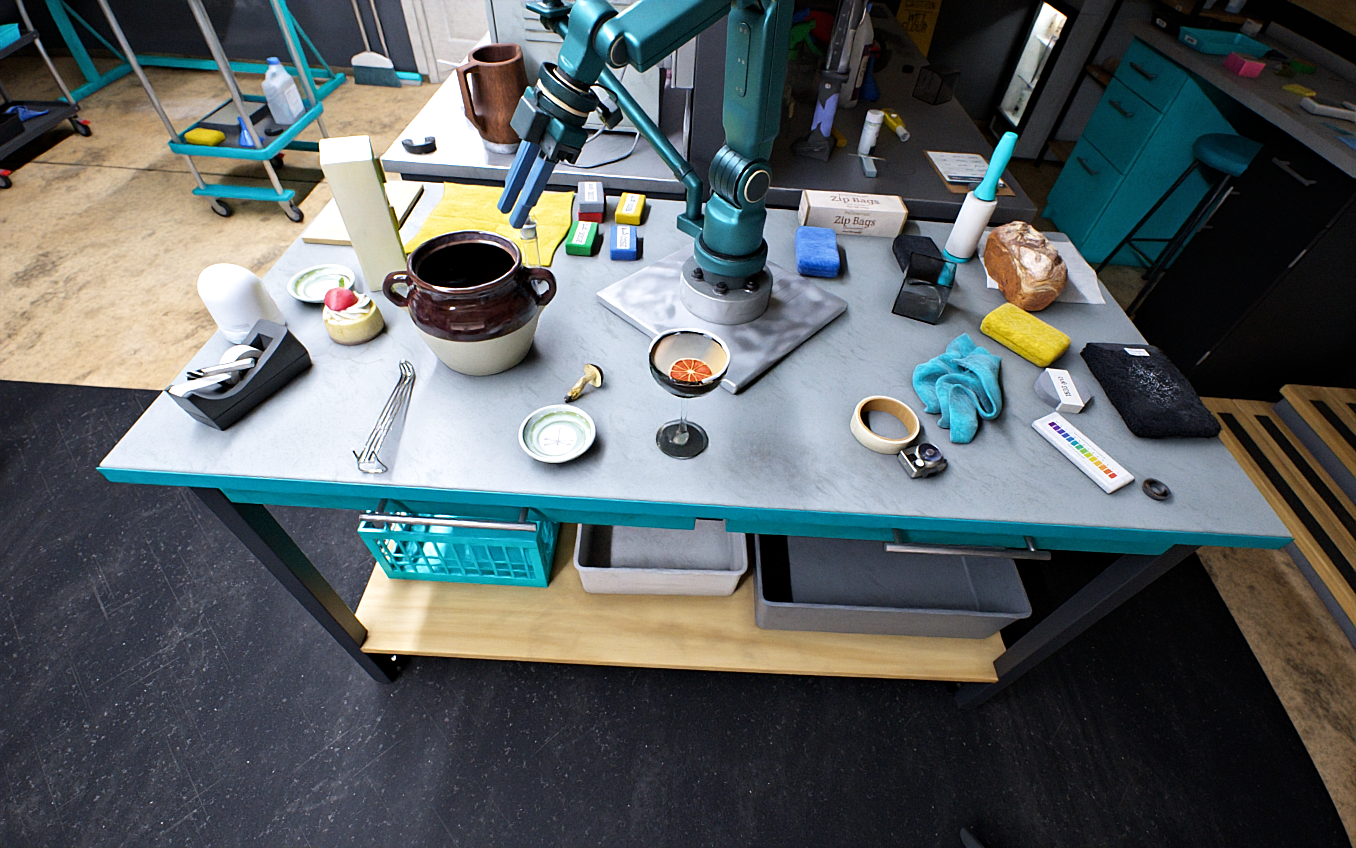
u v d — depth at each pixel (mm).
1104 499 775
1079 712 1452
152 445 725
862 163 1335
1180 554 871
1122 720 1446
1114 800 1328
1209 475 816
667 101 1522
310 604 1068
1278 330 2032
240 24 3596
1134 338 1016
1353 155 1637
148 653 1390
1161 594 1689
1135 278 2833
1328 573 1682
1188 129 2429
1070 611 1063
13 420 1808
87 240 2449
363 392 808
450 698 1373
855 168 1337
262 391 775
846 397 868
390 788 1247
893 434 826
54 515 1607
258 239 2538
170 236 2507
